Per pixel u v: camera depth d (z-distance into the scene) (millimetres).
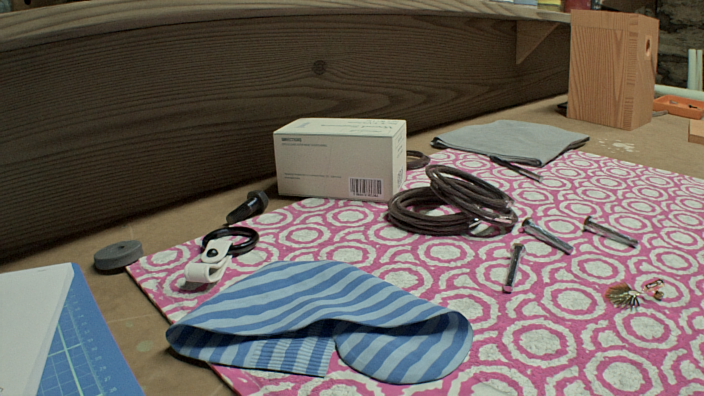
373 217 376
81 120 352
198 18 350
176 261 316
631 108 658
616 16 631
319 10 398
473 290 266
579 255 295
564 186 425
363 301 247
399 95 632
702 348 188
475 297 259
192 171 443
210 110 440
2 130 303
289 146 410
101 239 362
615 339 208
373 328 230
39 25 227
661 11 2159
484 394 186
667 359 186
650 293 242
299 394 193
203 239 329
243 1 324
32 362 191
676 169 478
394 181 398
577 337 215
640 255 287
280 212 395
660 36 2205
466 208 329
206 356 215
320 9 380
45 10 227
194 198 448
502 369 200
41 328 221
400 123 422
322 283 267
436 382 196
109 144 376
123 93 373
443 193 345
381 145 384
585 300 245
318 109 537
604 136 635
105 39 348
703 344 190
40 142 330
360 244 331
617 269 273
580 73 719
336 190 412
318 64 520
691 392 163
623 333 211
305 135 401
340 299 253
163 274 298
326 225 365
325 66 528
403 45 613
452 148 565
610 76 674
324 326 237
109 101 366
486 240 327
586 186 423
